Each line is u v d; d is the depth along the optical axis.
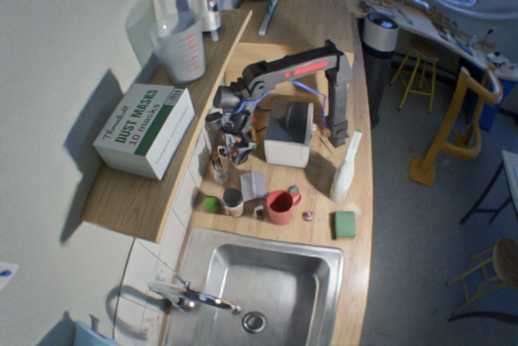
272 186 1.059
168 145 0.478
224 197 0.924
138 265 0.662
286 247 0.931
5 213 0.223
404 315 1.504
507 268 0.942
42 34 0.236
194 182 1.016
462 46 1.676
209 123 0.770
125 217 0.441
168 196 0.459
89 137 0.458
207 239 0.959
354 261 0.890
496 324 1.257
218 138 1.192
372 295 1.623
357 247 0.915
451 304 1.432
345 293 0.834
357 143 0.810
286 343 0.900
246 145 0.792
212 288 0.935
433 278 1.612
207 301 0.529
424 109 2.453
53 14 0.243
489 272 1.463
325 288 0.882
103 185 0.477
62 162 0.386
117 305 0.553
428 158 1.901
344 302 0.818
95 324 0.343
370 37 1.689
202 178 1.093
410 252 1.749
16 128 0.233
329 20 1.080
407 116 2.406
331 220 0.975
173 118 0.475
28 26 0.218
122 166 0.474
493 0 1.588
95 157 0.484
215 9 0.657
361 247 0.914
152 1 0.548
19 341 0.247
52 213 0.359
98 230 0.508
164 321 0.805
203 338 0.856
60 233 0.380
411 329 1.423
